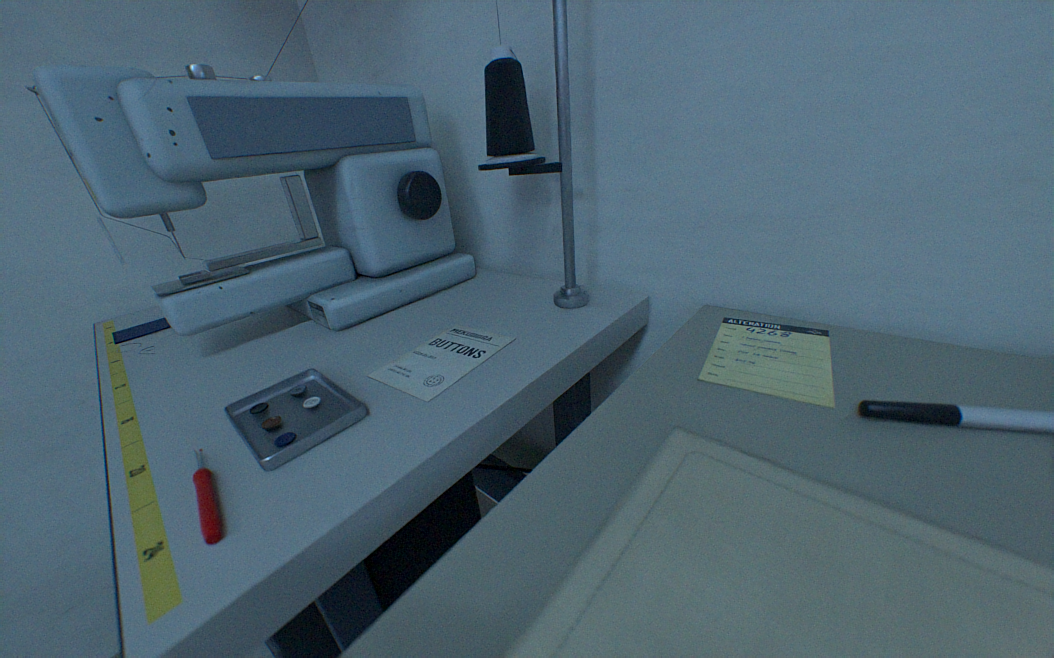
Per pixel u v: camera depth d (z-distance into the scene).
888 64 0.290
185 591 0.196
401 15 0.605
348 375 0.382
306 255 0.515
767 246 0.388
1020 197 0.272
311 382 0.375
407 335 0.454
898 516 0.183
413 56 0.621
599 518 0.206
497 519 0.213
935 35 0.271
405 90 0.517
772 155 0.358
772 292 0.400
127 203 0.361
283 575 0.205
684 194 0.422
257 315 0.588
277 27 0.770
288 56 0.794
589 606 0.164
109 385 0.425
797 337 0.347
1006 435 0.224
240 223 0.797
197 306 0.425
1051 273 0.275
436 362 0.382
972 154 0.279
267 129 0.411
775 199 0.369
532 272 0.623
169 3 0.656
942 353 0.302
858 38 0.295
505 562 0.190
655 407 0.283
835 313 0.370
